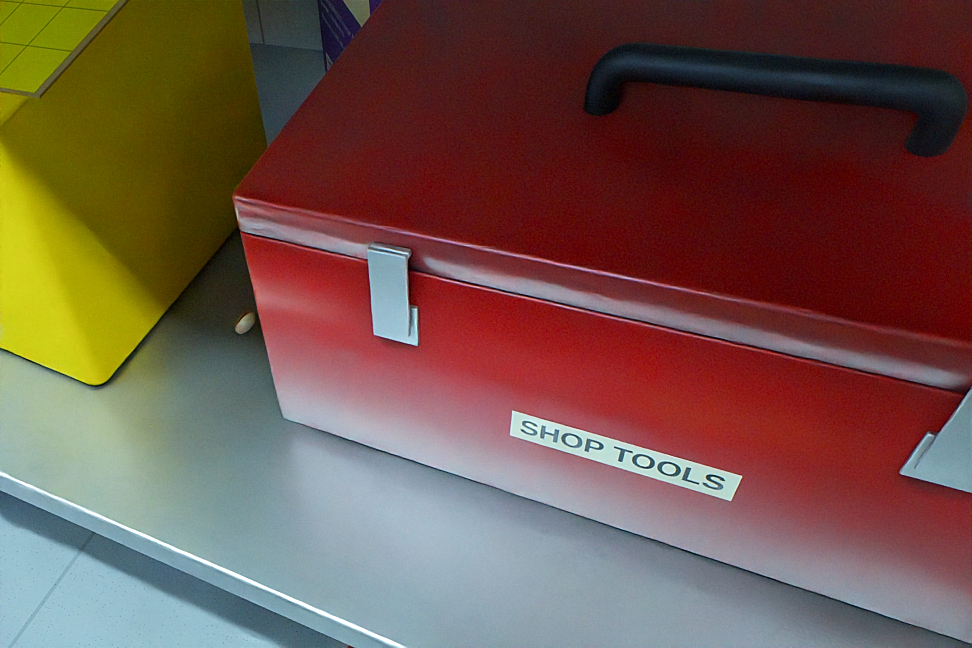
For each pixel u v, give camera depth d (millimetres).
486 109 482
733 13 469
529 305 449
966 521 411
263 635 887
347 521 606
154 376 717
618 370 451
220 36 655
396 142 489
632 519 537
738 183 414
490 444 554
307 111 521
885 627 487
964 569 433
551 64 486
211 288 748
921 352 359
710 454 463
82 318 669
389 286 481
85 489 680
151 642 917
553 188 443
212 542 627
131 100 615
